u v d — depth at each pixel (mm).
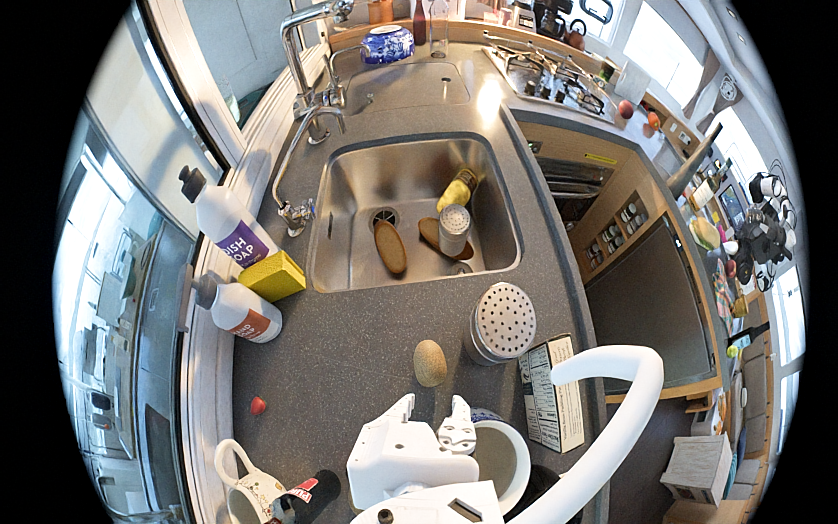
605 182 703
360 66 607
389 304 306
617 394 836
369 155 455
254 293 236
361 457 86
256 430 231
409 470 80
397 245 523
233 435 221
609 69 619
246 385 253
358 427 248
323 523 191
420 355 240
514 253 365
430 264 531
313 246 353
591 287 986
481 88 528
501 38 639
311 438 237
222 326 192
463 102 492
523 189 384
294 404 252
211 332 218
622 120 578
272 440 229
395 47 568
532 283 318
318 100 352
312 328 292
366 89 528
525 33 659
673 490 557
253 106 534
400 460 81
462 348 286
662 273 528
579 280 304
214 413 188
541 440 207
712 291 295
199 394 169
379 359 280
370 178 510
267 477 180
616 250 778
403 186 550
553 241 345
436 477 80
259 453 218
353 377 271
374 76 564
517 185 387
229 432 203
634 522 627
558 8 550
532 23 662
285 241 343
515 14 646
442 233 453
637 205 697
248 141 331
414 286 315
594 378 252
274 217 363
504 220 397
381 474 81
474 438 95
